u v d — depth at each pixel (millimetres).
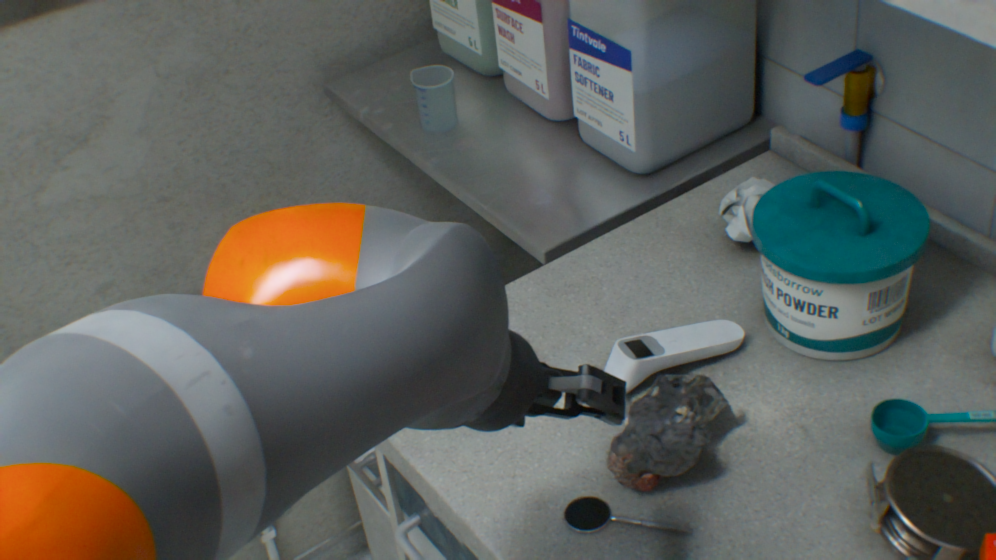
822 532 1097
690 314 1331
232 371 605
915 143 1410
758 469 1159
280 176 1834
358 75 1790
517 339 903
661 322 1326
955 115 1345
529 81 1633
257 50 1717
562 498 1156
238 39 1694
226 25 1675
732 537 1103
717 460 1173
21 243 1656
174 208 1760
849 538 1090
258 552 2167
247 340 622
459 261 726
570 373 957
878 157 1468
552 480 1174
